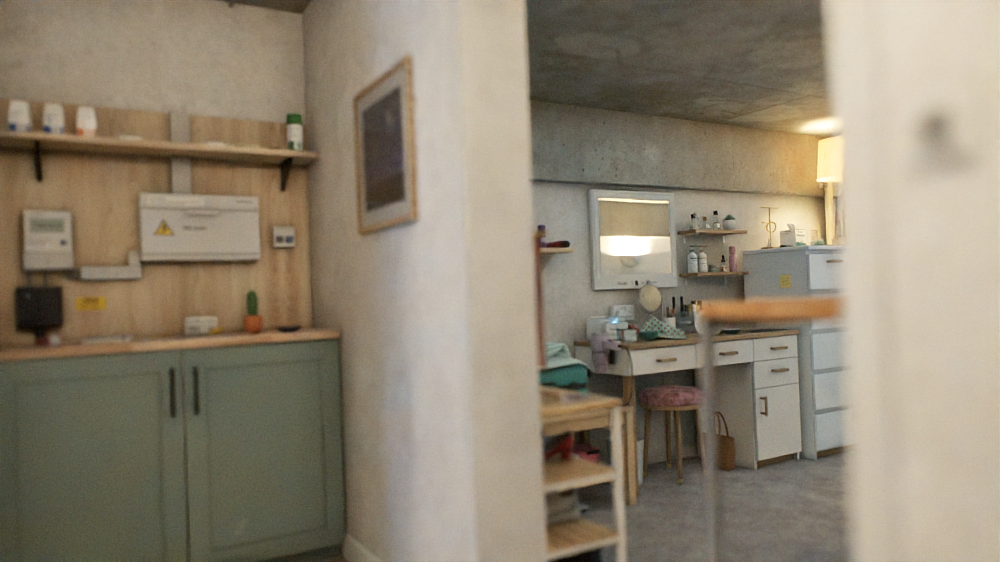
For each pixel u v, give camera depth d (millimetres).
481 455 1875
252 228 2946
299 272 3136
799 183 4801
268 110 3109
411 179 2143
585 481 2141
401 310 2282
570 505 2322
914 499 880
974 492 821
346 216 2732
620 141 4021
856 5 923
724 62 3214
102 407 2400
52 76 2707
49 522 2315
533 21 2642
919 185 865
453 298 1960
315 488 2752
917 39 863
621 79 3414
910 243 876
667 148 4202
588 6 2522
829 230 4888
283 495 2690
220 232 2882
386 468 2431
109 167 2777
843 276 951
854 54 926
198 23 2976
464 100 1883
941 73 840
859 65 921
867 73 912
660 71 3312
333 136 2846
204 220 2853
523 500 1936
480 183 1900
